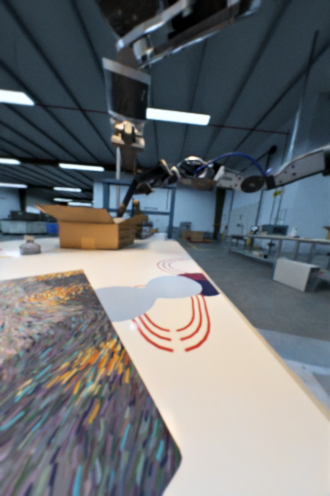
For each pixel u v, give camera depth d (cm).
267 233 279.8
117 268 28.8
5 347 9.5
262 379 8.3
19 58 385.7
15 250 41.2
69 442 5.5
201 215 1130.0
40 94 490.9
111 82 16.1
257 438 5.9
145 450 5.4
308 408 7.0
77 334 10.9
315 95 444.4
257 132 620.0
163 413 6.5
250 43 330.7
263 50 331.4
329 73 382.8
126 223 56.8
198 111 526.8
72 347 9.7
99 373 8.1
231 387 7.8
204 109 516.8
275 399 7.3
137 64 17.4
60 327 11.6
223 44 335.0
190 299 17.5
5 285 18.5
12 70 417.4
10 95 360.1
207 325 12.8
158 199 1084.0
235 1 9.6
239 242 811.9
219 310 15.4
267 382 8.2
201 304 16.4
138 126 20.0
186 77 411.6
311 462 5.4
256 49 340.9
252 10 11.1
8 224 615.7
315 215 505.4
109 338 10.7
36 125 649.3
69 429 5.9
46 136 708.2
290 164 31.4
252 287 164.5
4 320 12.0
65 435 5.7
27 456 5.1
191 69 390.5
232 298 134.5
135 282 21.9
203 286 21.8
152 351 9.8
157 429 6.0
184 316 14.0
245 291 152.2
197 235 814.0
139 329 11.9
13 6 292.8
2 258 31.8
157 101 494.3
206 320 13.5
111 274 25.0
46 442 5.5
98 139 730.5
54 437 5.6
